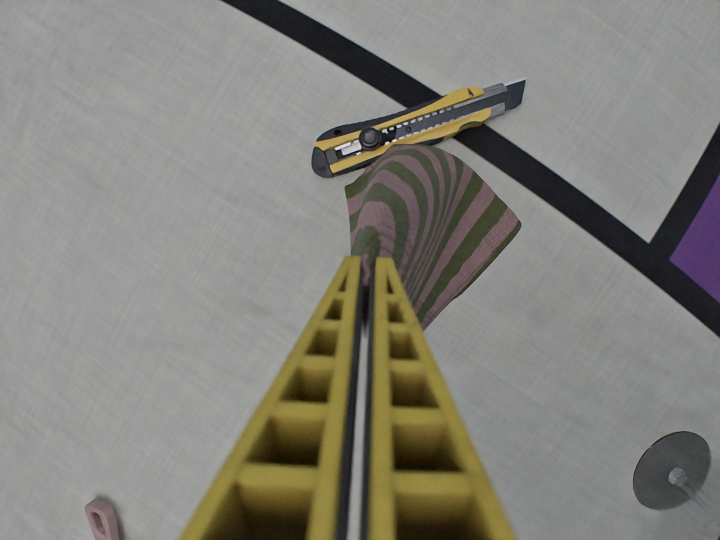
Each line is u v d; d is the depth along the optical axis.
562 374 0.279
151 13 0.275
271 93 0.275
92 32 0.280
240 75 0.275
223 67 0.275
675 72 0.249
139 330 0.302
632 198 0.262
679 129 0.254
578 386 0.279
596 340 0.275
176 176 0.287
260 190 0.283
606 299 0.271
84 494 0.326
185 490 0.315
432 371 0.061
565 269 0.272
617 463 0.283
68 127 0.290
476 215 0.263
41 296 0.307
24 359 0.316
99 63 0.282
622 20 0.249
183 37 0.275
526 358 0.280
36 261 0.304
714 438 0.275
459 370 0.285
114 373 0.308
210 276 0.292
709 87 0.248
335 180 0.278
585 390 0.279
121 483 0.320
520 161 0.266
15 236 0.304
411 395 0.064
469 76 0.263
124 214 0.293
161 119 0.283
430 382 0.059
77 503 0.329
